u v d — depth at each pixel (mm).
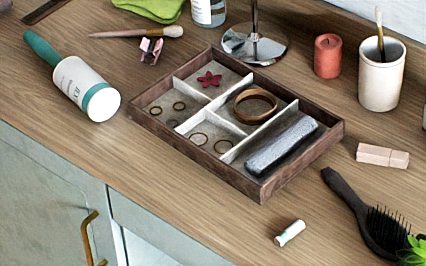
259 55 1698
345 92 1640
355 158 1533
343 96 1634
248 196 1484
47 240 1840
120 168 1542
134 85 1679
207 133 1579
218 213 1467
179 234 1499
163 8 1798
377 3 1632
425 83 1635
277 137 1521
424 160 1522
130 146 1576
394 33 1630
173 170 1534
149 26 1790
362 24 1655
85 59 1734
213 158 1500
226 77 1672
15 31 1800
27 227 1868
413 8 1587
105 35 1767
